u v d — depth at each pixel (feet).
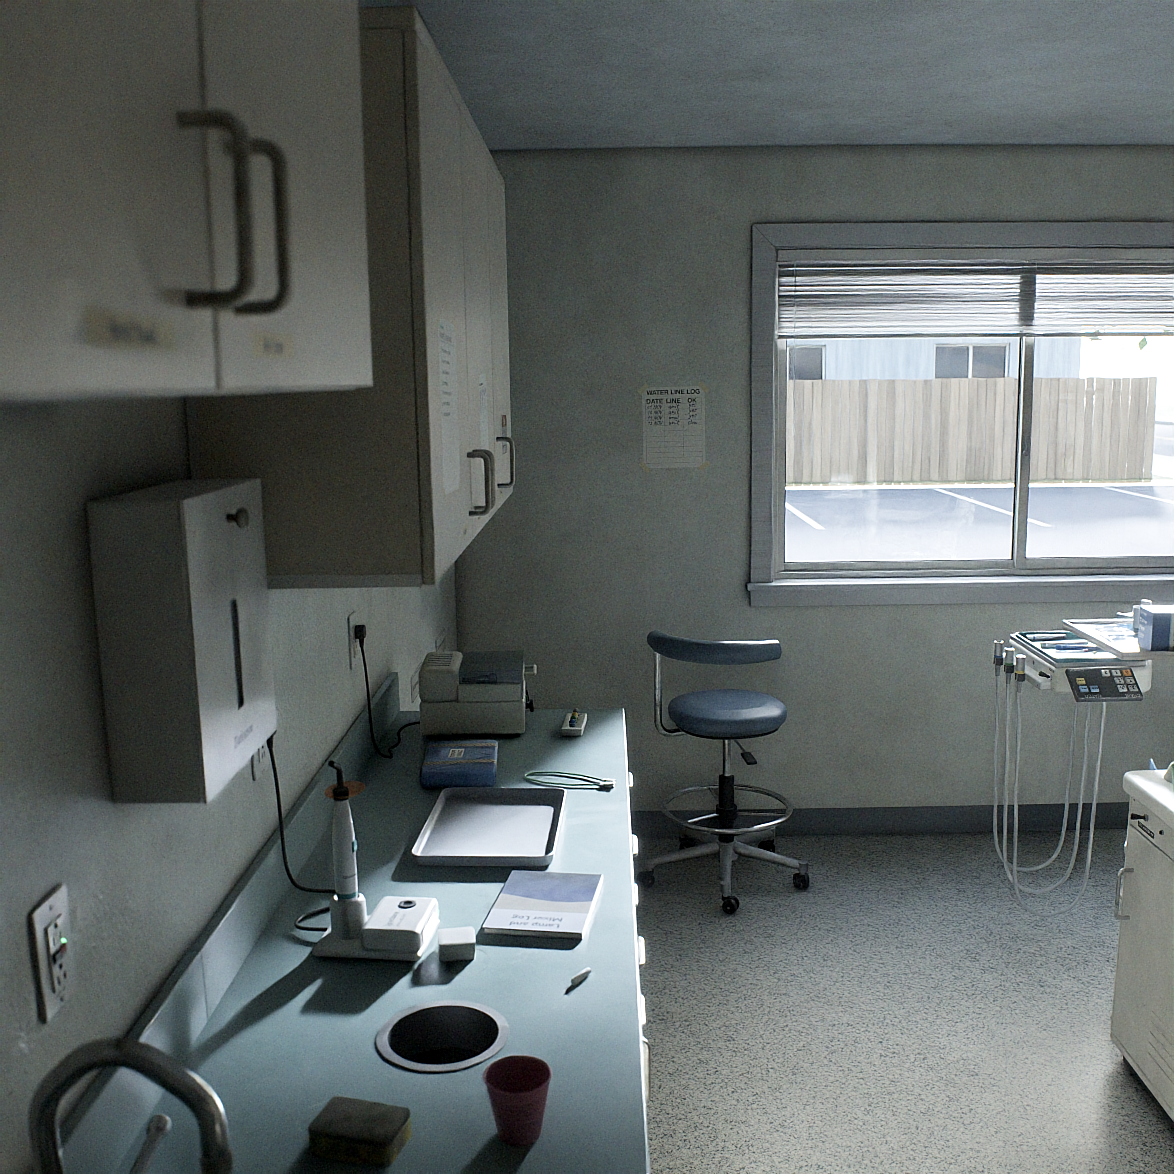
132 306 1.837
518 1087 4.235
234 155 2.046
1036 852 13.559
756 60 9.382
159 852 4.609
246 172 2.054
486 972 5.333
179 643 4.069
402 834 7.000
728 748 12.789
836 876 13.045
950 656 13.870
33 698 3.606
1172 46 8.913
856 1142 8.424
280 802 6.002
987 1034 9.790
